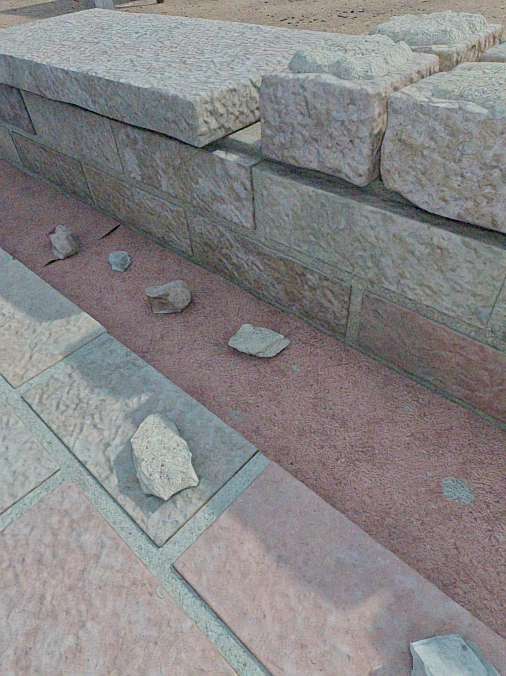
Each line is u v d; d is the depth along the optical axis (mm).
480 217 289
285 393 428
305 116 342
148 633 265
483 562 309
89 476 344
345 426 395
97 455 354
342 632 258
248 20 1864
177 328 498
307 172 395
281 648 255
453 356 370
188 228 549
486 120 258
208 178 464
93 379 412
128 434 366
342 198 361
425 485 350
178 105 408
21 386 415
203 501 320
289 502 315
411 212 336
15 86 609
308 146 356
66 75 507
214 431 362
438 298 350
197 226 528
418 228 328
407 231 336
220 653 257
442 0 1906
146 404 387
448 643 238
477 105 264
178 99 405
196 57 496
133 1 2470
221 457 344
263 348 454
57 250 622
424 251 336
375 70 318
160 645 260
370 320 415
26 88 589
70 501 328
